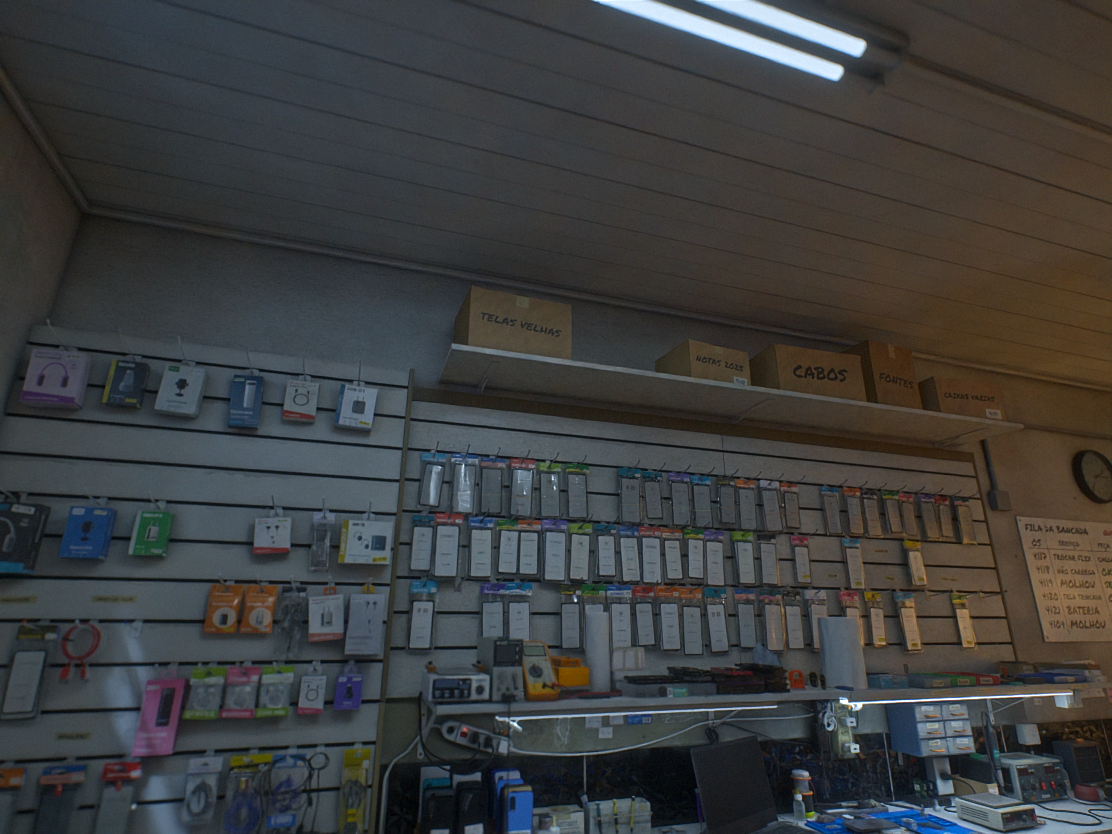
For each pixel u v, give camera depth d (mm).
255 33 1321
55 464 1602
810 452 2497
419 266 2176
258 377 1795
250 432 1778
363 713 1655
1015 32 1304
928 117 1527
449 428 2038
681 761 1963
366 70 1409
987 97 1454
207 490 1697
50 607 1509
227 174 1747
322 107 1513
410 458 1967
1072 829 1888
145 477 1659
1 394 1579
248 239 2014
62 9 1272
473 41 1335
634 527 2134
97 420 1663
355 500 1814
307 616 1682
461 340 1949
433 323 2154
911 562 2458
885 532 2497
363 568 1765
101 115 1547
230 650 1601
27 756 1413
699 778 1743
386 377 1958
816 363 2297
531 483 2042
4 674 1443
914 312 2504
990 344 2791
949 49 1345
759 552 2277
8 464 1569
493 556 1957
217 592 1612
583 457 2164
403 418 1953
